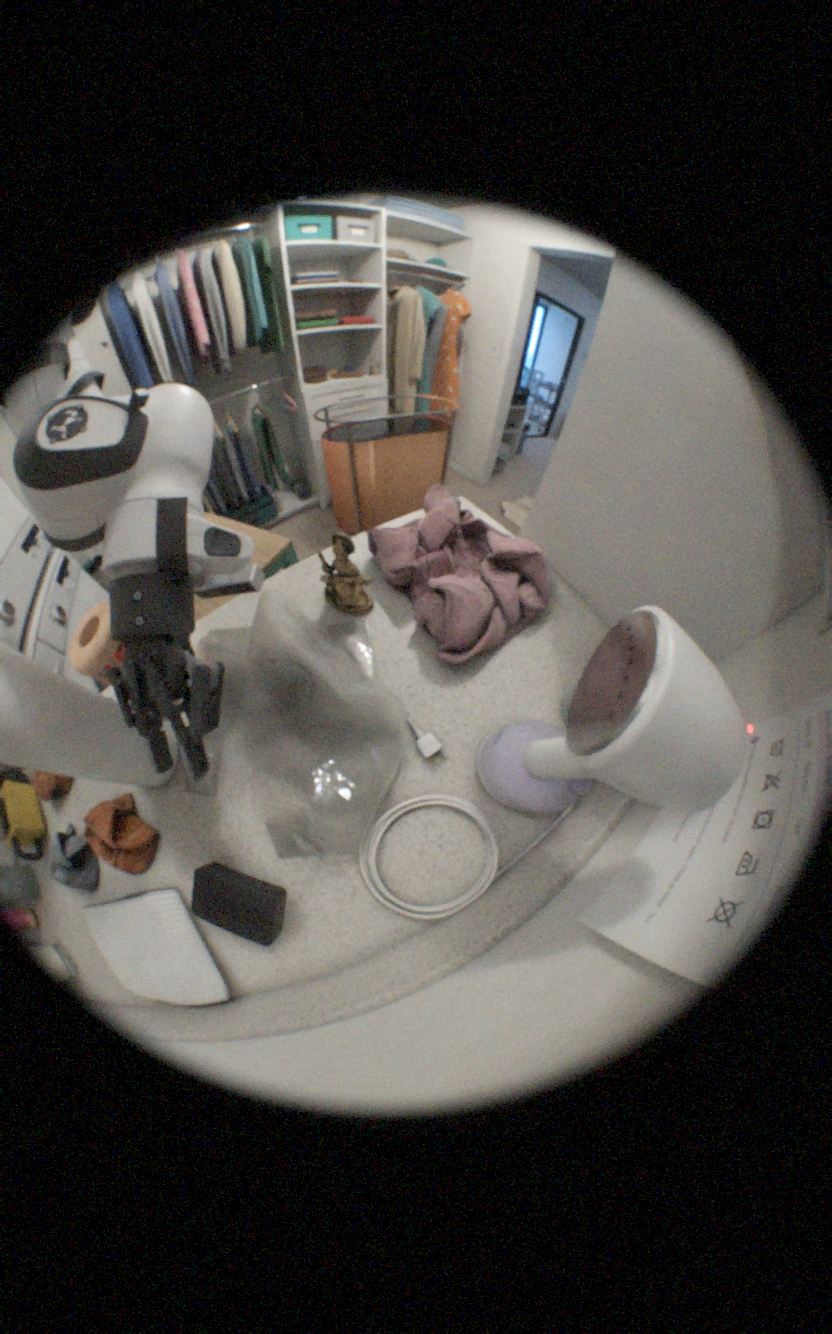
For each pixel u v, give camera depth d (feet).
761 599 0.445
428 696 1.135
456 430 6.117
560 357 8.556
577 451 0.908
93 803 0.821
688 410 0.362
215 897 0.649
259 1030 0.282
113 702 0.725
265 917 0.637
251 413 4.143
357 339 3.515
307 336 3.143
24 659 0.349
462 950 0.498
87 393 0.408
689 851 0.286
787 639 0.314
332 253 1.357
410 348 3.360
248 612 1.319
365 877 0.798
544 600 1.223
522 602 1.192
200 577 0.745
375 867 0.808
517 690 1.144
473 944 0.502
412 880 0.815
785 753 0.176
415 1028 0.272
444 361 3.939
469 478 6.949
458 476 7.083
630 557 0.992
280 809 0.927
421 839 0.888
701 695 0.216
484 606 1.097
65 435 0.198
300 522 6.042
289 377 3.310
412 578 1.256
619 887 0.376
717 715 0.206
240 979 0.541
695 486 0.529
